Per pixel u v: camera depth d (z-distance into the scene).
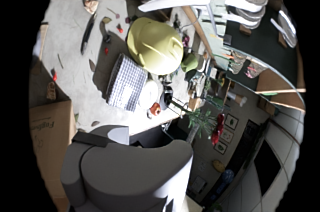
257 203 0.603
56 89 0.163
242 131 1.879
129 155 0.053
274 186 0.407
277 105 0.466
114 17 0.264
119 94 0.335
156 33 0.304
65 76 0.186
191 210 0.954
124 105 0.374
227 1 0.150
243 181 1.538
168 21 0.478
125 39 0.335
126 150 0.057
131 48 0.358
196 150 2.740
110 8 0.237
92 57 0.255
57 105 0.164
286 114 0.680
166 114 0.791
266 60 0.179
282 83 0.200
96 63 0.274
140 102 0.474
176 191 0.052
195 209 0.970
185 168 0.059
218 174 2.249
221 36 0.269
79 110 0.260
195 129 2.015
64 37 0.144
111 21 0.262
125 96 0.361
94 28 0.223
